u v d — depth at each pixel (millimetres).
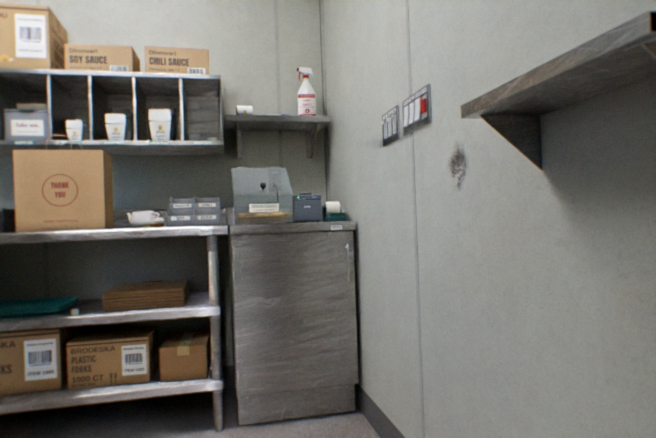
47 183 1954
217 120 2659
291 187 2752
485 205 1136
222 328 2655
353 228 2168
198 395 2549
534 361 975
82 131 2258
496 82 1074
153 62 2335
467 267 1229
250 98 2708
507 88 779
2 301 2226
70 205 1973
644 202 710
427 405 1503
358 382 2187
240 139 2687
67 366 2041
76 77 2238
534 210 959
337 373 2165
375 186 1929
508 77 1029
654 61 621
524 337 1005
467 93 1199
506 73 1036
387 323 1844
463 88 1218
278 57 2745
